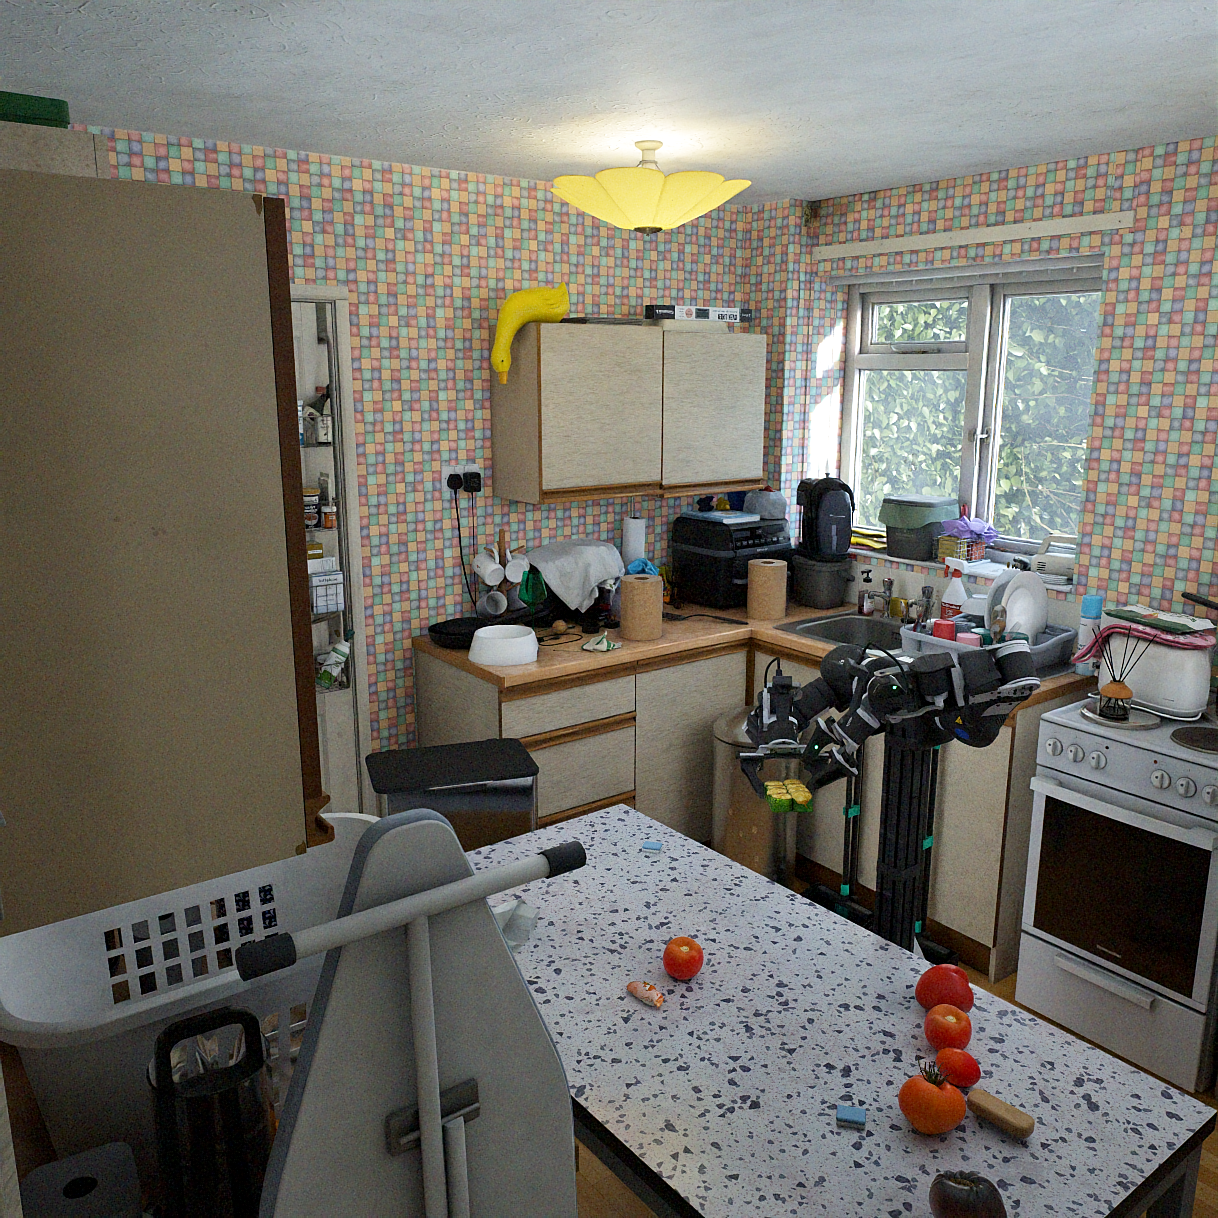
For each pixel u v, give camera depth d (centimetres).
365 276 328.9
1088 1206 138.9
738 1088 161.6
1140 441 314.9
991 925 310.8
